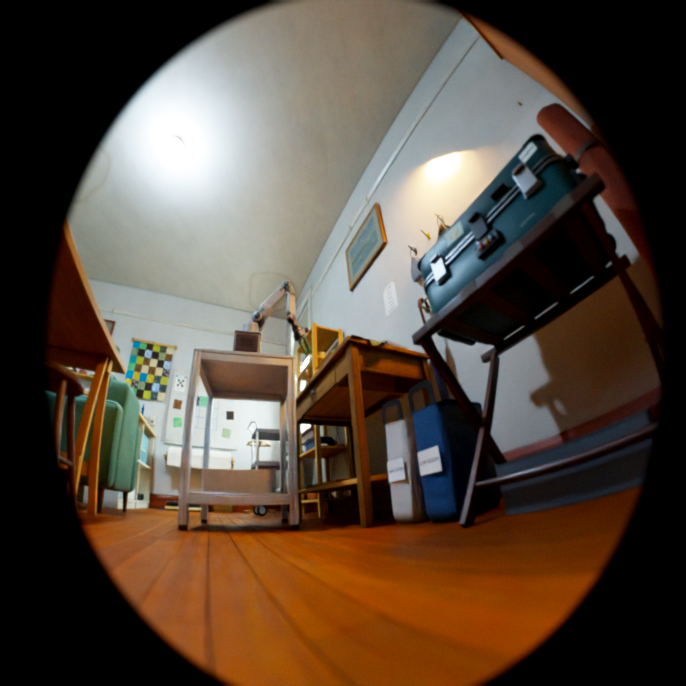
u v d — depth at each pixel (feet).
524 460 1.859
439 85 5.404
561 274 2.123
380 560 1.424
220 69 5.383
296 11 4.555
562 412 2.765
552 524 1.196
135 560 1.158
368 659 0.463
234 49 5.040
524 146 1.777
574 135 2.211
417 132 6.221
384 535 2.336
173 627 0.538
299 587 1.038
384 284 6.838
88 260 9.381
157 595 0.743
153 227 9.159
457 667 0.374
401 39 5.356
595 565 0.552
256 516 7.434
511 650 0.370
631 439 1.113
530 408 3.170
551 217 1.515
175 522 3.989
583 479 1.423
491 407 2.703
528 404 3.205
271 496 3.587
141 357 10.682
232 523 4.672
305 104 6.741
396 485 3.128
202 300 13.465
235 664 0.425
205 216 9.399
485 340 3.082
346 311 8.666
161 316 11.999
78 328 2.817
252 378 5.091
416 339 2.704
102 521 2.466
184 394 11.271
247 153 7.727
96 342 3.171
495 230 2.004
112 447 3.858
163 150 6.285
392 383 5.213
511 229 1.901
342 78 6.219
